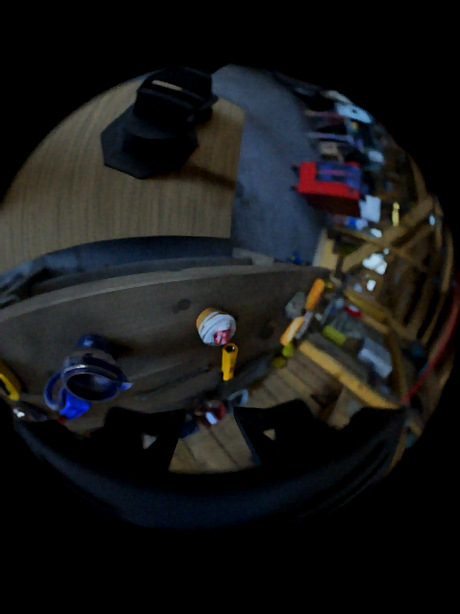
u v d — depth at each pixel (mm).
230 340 338
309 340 968
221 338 229
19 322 51
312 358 960
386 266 2822
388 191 1478
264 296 333
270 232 1422
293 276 381
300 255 2064
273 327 449
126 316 164
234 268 271
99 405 187
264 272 289
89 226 163
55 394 107
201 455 384
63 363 80
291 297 440
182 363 276
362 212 905
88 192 127
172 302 198
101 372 103
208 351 312
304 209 1587
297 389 740
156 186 199
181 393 338
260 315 365
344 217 2354
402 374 461
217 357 343
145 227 233
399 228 1012
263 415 53
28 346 65
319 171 799
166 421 61
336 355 811
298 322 518
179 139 123
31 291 269
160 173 186
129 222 209
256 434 66
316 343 938
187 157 185
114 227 196
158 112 54
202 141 178
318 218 1941
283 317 484
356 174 516
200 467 335
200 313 240
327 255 2221
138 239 773
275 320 445
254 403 664
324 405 594
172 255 970
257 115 510
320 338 996
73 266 566
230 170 254
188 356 276
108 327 153
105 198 156
